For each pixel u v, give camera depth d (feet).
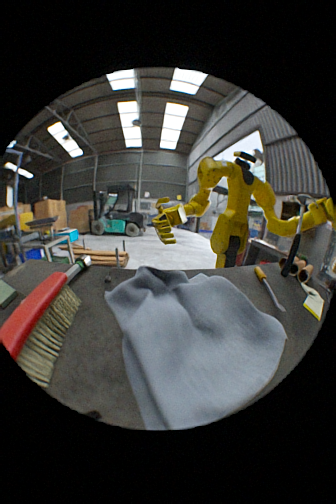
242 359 0.180
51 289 0.272
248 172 1.129
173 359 0.197
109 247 9.046
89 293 0.531
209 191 1.762
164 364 0.173
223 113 4.179
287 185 2.530
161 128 11.236
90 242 10.138
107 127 9.536
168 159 18.668
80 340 0.256
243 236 1.740
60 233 8.389
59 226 11.322
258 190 1.330
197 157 14.584
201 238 14.976
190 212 1.835
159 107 6.573
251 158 0.947
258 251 5.645
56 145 8.642
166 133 12.461
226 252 1.851
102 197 13.235
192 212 1.892
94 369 0.166
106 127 9.508
